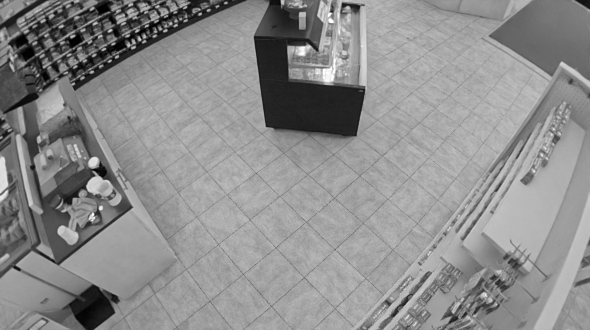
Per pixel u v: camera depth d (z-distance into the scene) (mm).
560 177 1327
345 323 2037
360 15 3043
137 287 2126
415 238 2376
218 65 3624
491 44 3978
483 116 3120
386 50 3760
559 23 4721
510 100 3285
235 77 3481
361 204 2557
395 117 3096
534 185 1305
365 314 2067
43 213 1567
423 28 4117
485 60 3727
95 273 1688
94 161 1624
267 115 2769
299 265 2283
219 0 4344
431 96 3280
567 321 1871
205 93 3344
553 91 1636
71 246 1456
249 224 2473
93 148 1839
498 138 2945
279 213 2524
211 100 3276
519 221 1204
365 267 2262
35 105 2146
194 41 3968
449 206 2524
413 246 2340
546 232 1165
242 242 2389
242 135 2987
